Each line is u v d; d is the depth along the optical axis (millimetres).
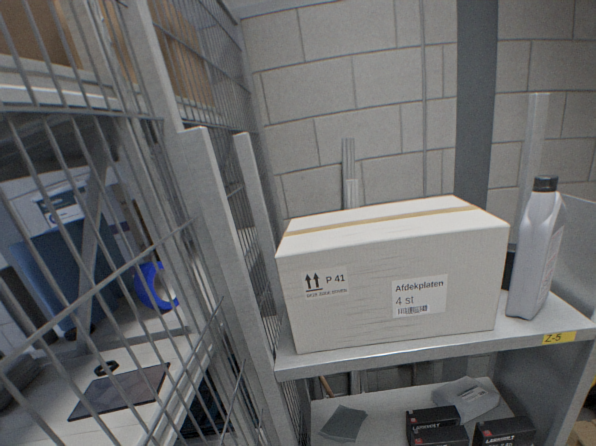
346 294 640
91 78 389
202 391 1337
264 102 1364
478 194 1634
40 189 255
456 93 1351
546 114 697
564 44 1197
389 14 1160
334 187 1611
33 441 526
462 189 1619
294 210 1676
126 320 876
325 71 1296
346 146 1410
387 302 651
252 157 756
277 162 1528
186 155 444
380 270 609
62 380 673
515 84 1318
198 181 467
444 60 1268
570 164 1531
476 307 655
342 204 1664
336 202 1657
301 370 700
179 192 538
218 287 679
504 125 1431
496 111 1394
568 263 737
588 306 698
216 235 519
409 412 1016
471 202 1660
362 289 634
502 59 1256
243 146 739
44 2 458
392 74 1306
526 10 1124
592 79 1279
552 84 1307
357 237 608
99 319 915
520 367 1046
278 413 773
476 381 1161
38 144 727
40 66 301
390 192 1632
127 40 412
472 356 2303
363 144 1489
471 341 669
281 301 1003
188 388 613
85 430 521
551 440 888
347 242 591
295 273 613
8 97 266
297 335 699
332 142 1481
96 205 564
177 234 622
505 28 1176
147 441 372
